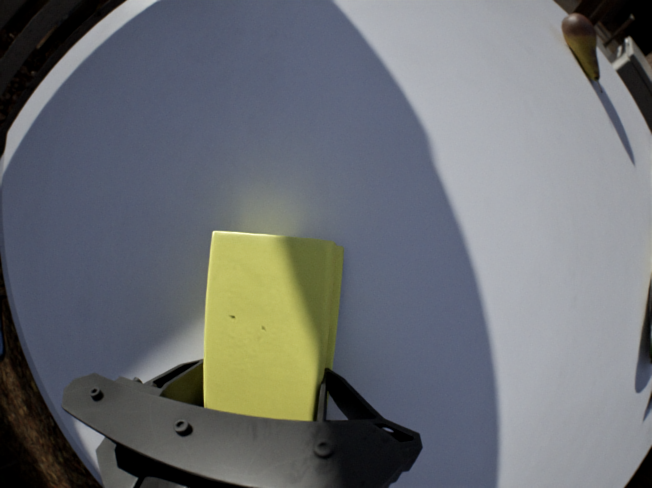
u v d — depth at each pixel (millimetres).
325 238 145
